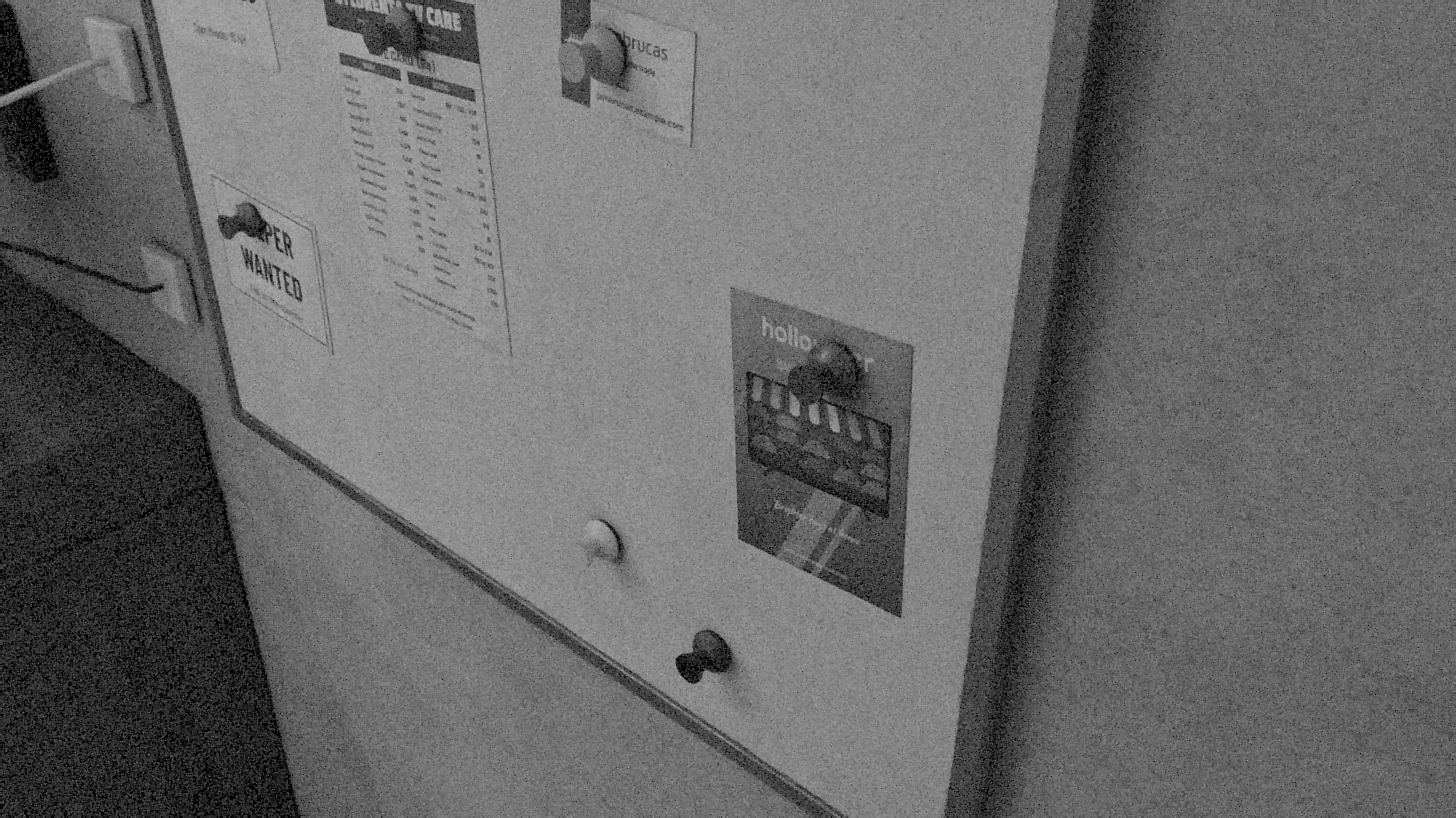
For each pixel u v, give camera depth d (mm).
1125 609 524
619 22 579
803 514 621
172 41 905
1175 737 532
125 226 1144
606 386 696
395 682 1109
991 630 559
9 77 1150
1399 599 440
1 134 1212
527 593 850
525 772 993
